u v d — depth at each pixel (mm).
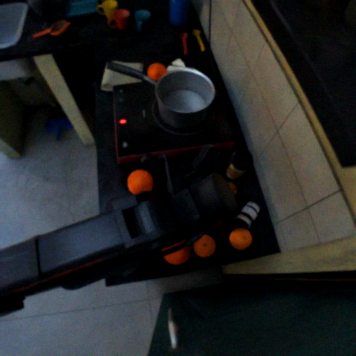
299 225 528
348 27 192
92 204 1537
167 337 394
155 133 696
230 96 839
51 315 1253
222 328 393
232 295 800
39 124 1776
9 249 254
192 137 696
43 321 1237
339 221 397
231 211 312
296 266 576
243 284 1144
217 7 800
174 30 998
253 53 613
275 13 196
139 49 936
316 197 455
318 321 316
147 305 1307
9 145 1507
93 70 1461
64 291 1311
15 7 1064
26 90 1673
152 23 1014
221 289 1065
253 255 626
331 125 158
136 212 283
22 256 253
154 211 283
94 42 949
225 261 617
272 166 620
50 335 1210
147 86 771
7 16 1091
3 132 1453
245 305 575
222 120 727
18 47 925
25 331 1209
